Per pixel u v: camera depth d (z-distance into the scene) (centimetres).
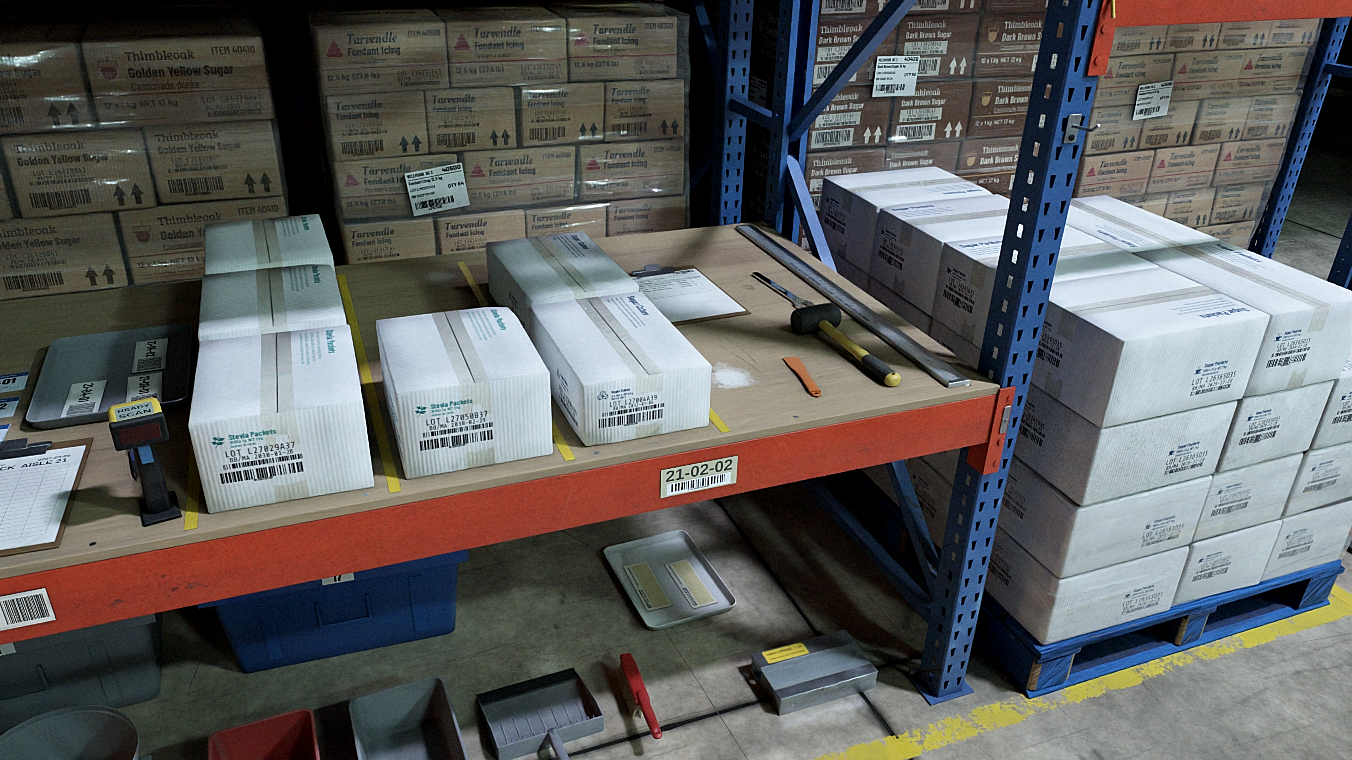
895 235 259.6
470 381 156.6
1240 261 233.7
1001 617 241.7
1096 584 226.2
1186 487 222.1
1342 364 222.2
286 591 223.8
